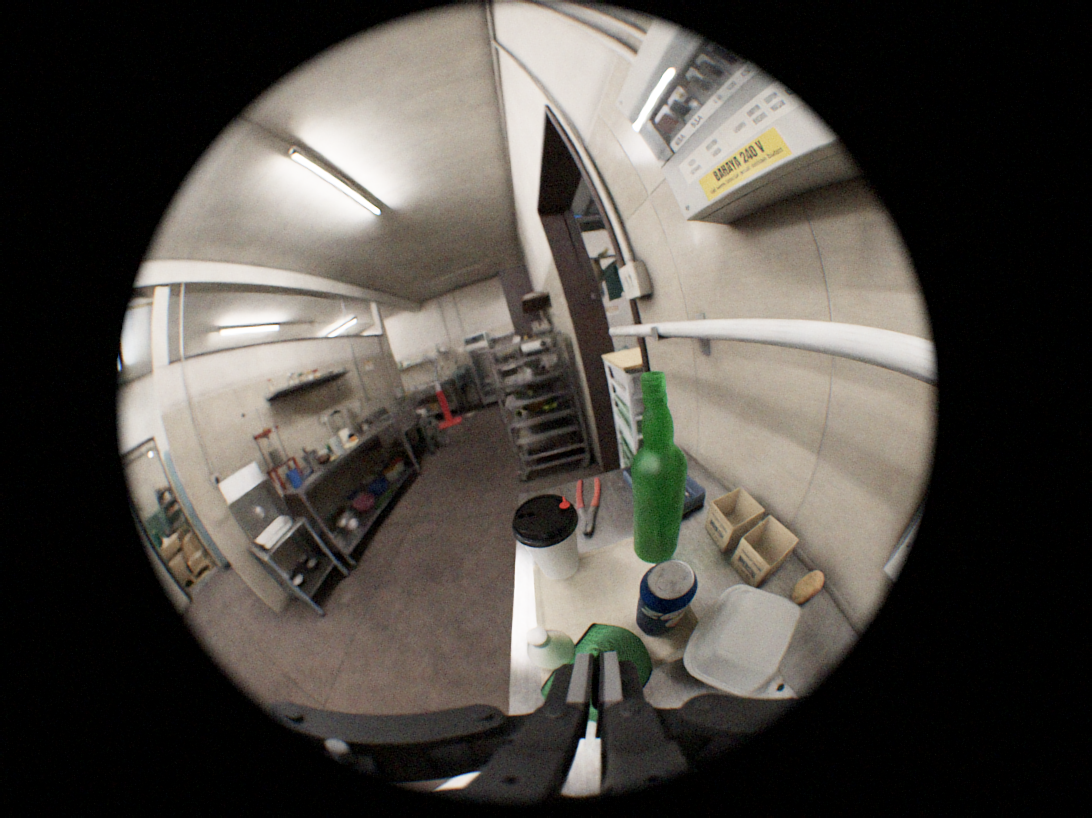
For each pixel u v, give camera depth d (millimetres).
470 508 1861
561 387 2066
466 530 1590
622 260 539
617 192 394
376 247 2078
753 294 197
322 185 744
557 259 1351
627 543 329
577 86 188
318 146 384
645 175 273
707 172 110
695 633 121
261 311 1636
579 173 837
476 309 5282
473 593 1018
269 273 1146
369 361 3020
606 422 1653
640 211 360
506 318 5348
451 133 843
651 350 578
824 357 109
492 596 984
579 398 2180
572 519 278
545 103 353
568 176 862
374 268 2564
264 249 867
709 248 241
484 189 1744
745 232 158
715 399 357
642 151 230
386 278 3073
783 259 122
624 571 278
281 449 1313
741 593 125
